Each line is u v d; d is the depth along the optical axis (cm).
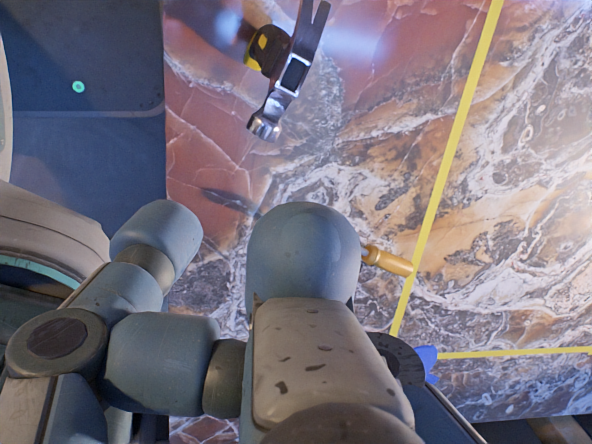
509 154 54.8
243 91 45.1
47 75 86.0
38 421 9.0
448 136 52.0
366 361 6.4
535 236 62.5
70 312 11.4
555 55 49.4
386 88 47.7
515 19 46.6
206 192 50.0
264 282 9.2
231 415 10.9
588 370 81.4
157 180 127.3
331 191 52.9
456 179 55.3
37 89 86.9
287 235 8.9
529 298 68.8
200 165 48.3
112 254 14.7
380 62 46.2
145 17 84.1
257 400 5.7
